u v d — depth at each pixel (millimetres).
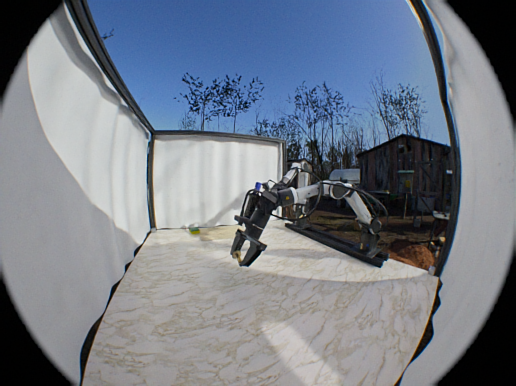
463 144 141
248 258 423
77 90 135
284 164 1267
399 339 110
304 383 101
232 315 308
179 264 541
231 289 422
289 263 589
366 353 124
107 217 350
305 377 115
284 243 805
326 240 736
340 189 480
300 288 418
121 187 476
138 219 672
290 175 901
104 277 262
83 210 226
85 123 208
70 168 174
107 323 150
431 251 1270
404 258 1305
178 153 974
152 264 499
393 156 5394
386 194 3949
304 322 272
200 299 358
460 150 167
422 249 1260
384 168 5940
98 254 270
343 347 165
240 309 333
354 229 3149
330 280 436
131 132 562
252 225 471
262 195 466
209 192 1074
